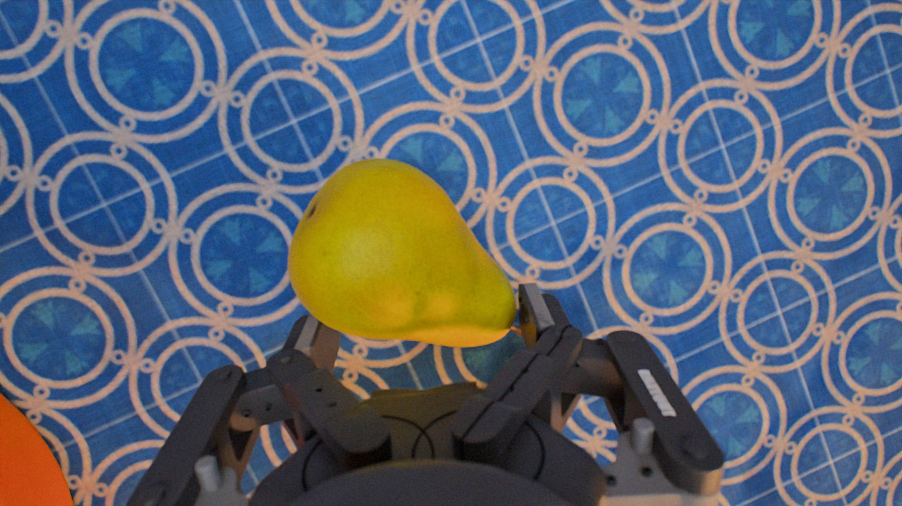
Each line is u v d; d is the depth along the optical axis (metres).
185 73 0.209
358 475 0.087
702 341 0.245
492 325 0.197
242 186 0.217
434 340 0.195
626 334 0.160
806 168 0.239
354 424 0.124
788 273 0.245
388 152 0.221
